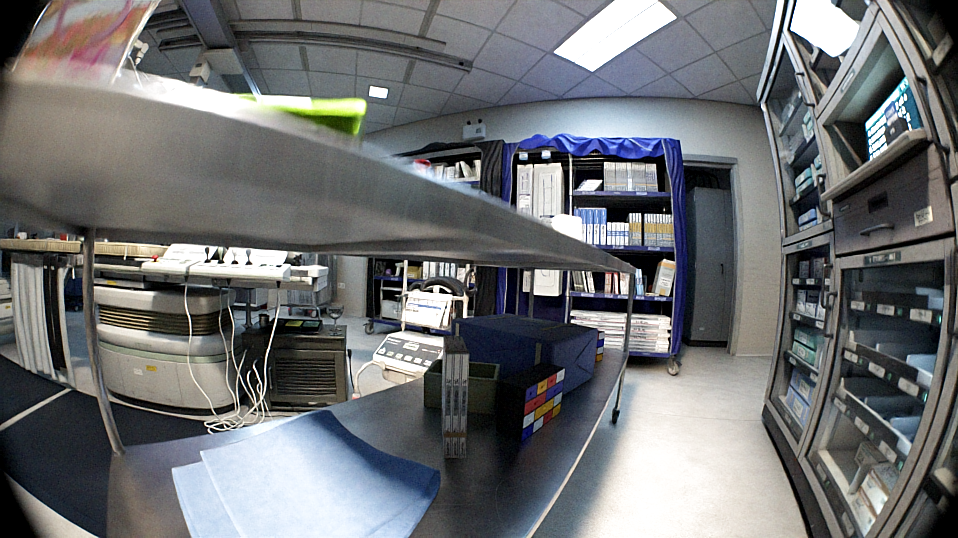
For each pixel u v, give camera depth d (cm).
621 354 134.2
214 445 37.5
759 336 235.0
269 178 8.0
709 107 256.6
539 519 35.9
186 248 105.9
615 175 240.2
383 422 64.1
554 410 71.8
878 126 30.0
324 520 29.7
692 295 304.4
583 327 102.1
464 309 156.4
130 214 16.3
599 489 87.3
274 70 238.1
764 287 235.1
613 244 235.2
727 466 83.3
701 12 140.8
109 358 67.0
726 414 128.8
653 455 104.7
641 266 279.6
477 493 42.0
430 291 324.1
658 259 272.8
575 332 93.5
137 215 17.3
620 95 294.5
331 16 179.6
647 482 86.8
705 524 56.8
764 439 93.0
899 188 21.4
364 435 56.9
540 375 68.5
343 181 10.5
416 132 399.8
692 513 63.9
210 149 6.1
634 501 77.4
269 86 266.1
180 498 21.0
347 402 71.7
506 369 89.8
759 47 146.9
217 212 19.5
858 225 41.9
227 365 100.0
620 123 298.4
